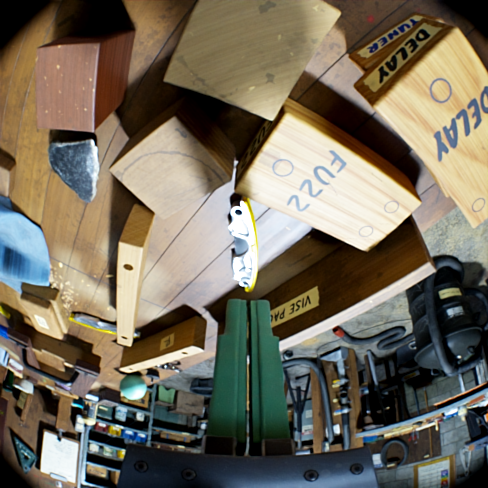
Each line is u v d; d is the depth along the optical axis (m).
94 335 0.433
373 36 0.119
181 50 0.076
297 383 3.544
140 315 0.363
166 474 0.066
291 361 2.787
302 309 0.258
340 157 0.152
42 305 0.303
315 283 0.260
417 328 1.599
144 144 0.142
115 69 0.119
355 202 0.176
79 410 1.310
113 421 3.455
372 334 2.419
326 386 2.521
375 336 2.404
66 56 0.090
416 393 3.406
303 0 0.062
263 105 0.093
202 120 0.156
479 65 0.069
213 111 0.166
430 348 1.406
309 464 0.072
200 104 0.162
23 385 1.018
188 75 0.084
